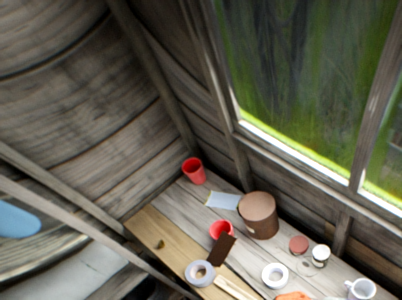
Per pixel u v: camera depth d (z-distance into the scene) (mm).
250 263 1165
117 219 1347
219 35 745
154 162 1285
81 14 1012
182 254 1223
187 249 1229
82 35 1019
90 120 1079
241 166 1090
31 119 1018
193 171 1349
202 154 1397
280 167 884
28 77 988
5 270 937
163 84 1119
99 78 1053
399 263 926
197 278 1171
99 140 1118
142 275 1327
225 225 1175
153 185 1362
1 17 955
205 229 1256
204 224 1266
